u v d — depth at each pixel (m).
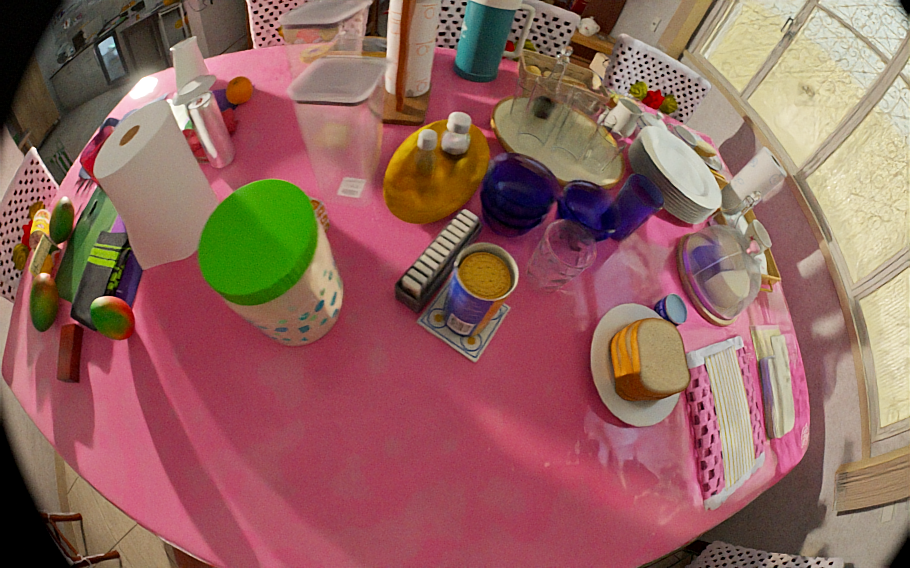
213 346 0.302
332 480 0.277
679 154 0.645
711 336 0.490
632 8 1.602
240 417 0.277
